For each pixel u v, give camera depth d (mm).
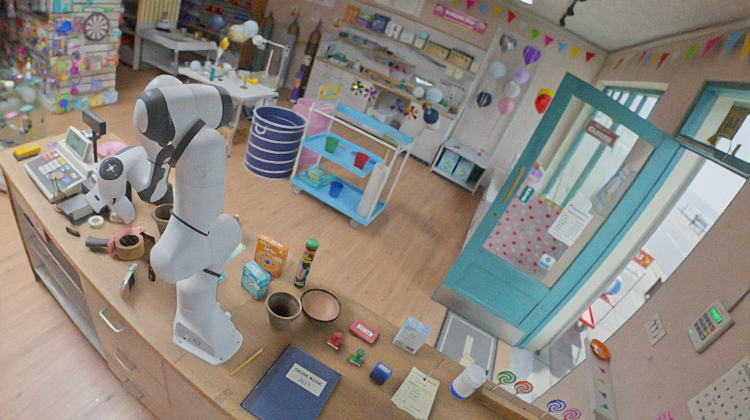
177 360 867
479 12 4586
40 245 1516
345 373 1027
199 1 6587
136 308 940
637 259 2619
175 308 998
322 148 3228
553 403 972
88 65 3311
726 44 1241
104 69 3542
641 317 1274
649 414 915
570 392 1505
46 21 2902
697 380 786
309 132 3833
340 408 924
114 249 1066
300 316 1154
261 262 1244
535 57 3989
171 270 687
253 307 1115
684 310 1014
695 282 1018
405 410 977
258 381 909
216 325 906
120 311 909
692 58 1614
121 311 910
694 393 770
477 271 2600
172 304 1005
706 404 685
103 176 788
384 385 1034
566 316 2467
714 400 664
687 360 876
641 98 2637
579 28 3730
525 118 4954
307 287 1274
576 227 2120
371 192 3133
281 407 854
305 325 1130
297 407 870
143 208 1294
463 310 2783
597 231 2048
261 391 873
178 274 702
